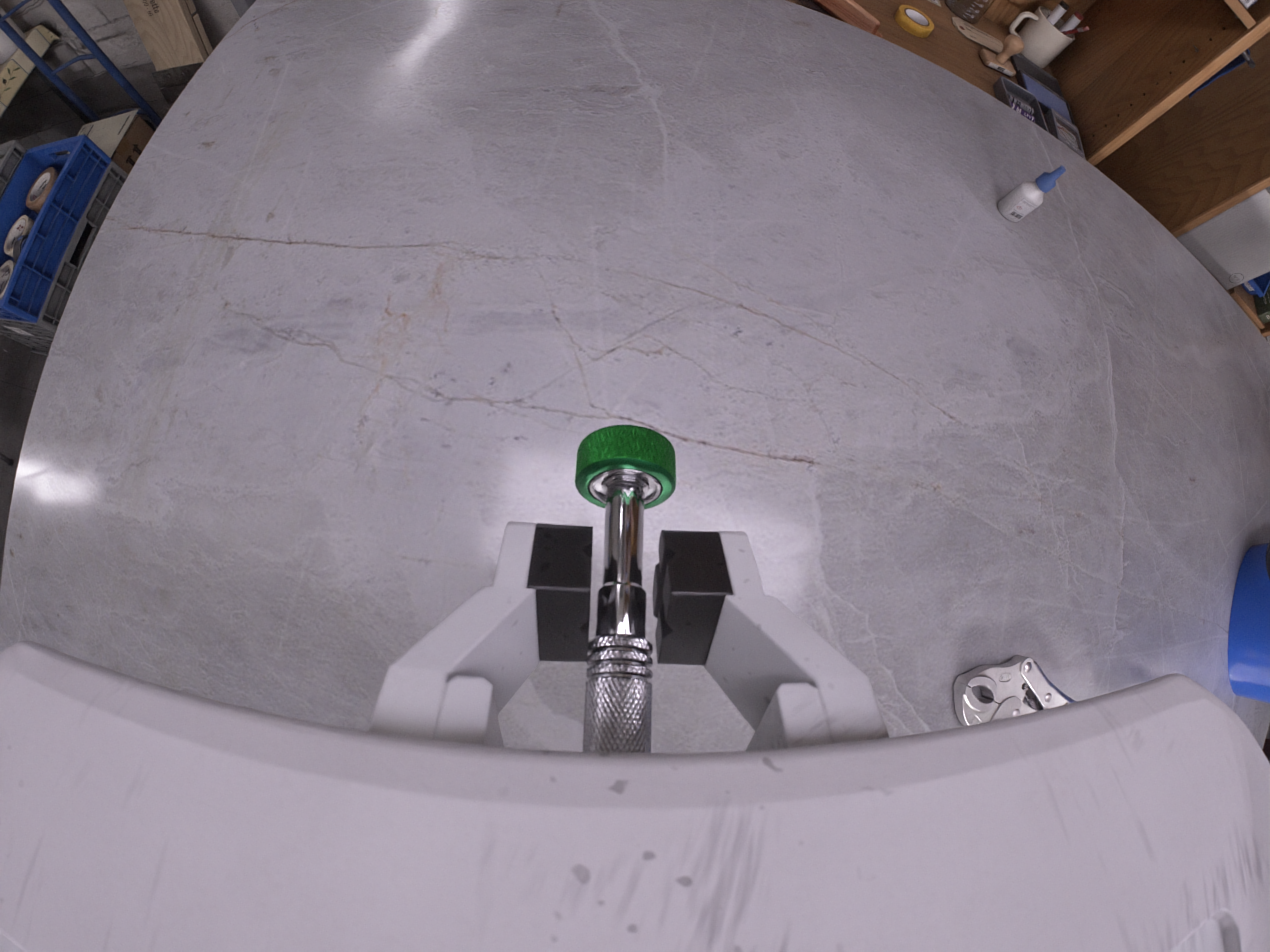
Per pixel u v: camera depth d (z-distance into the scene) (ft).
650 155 1.190
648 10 1.255
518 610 0.247
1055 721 0.165
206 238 1.083
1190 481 1.270
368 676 1.023
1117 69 1.349
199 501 1.025
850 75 1.287
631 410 1.120
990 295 1.236
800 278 1.184
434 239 1.126
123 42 2.448
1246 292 1.852
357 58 1.169
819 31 1.304
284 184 1.113
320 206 1.114
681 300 1.154
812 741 0.190
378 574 1.047
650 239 1.164
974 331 1.217
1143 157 1.895
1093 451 1.223
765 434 1.138
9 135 3.111
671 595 0.262
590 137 1.183
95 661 0.951
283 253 1.096
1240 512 1.303
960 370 1.200
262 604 1.017
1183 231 1.713
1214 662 1.221
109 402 1.021
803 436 1.144
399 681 0.200
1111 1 1.203
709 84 1.233
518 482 1.088
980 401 1.197
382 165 1.137
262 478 1.044
